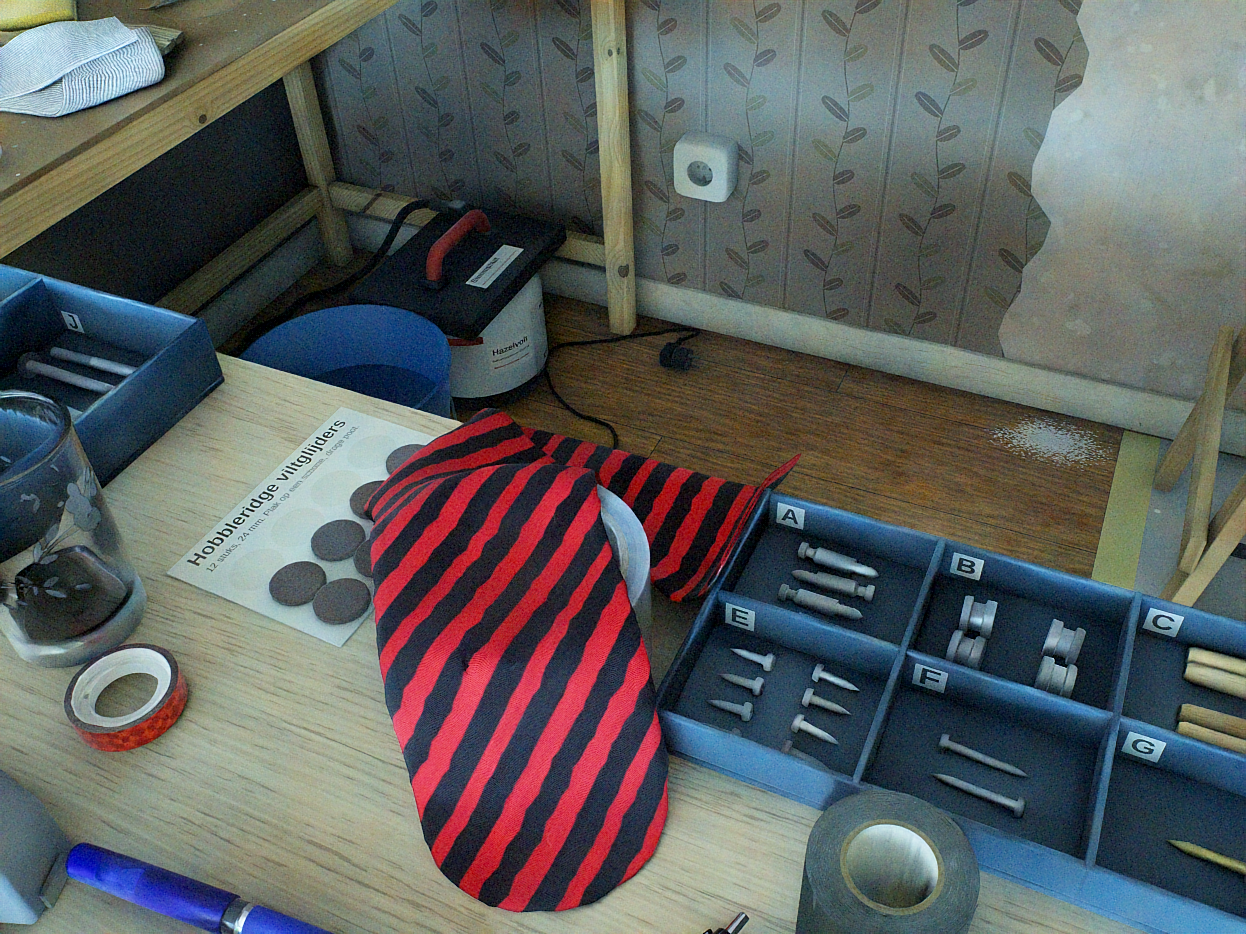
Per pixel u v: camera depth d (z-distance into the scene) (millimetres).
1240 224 1416
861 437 1667
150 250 1724
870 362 1774
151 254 1728
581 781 401
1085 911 374
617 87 1589
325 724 440
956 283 1634
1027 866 373
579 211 1842
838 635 435
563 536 439
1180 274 1488
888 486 1589
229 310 1893
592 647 395
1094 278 1541
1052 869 368
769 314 1799
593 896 382
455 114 1827
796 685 440
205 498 537
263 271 1945
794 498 488
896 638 455
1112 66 1365
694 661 446
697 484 529
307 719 442
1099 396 1640
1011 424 1675
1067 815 395
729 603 451
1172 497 1550
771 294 1784
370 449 556
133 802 418
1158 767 406
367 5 1035
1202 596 1421
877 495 1577
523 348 1701
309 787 420
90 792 422
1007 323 1640
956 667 420
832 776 388
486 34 1708
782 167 1637
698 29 1559
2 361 603
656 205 1771
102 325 615
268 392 595
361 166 1984
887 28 1450
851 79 1512
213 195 1813
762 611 446
